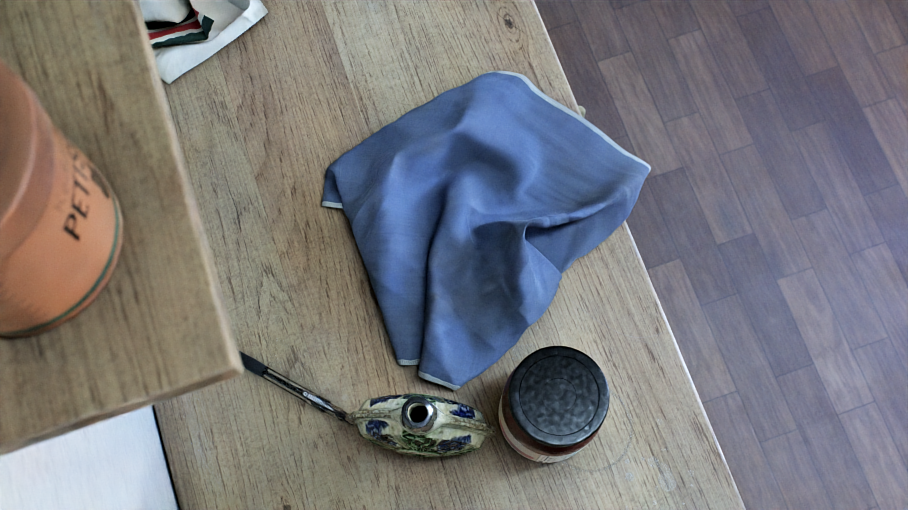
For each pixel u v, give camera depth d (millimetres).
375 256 832
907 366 1635
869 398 1620
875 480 1582
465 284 841
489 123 871
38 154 315
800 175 1733
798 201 1719
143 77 425
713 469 806
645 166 884
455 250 834
